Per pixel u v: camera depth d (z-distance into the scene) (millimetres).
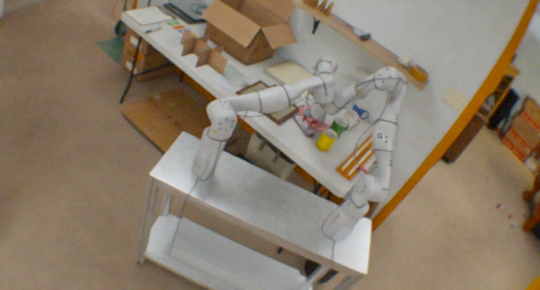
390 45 2051
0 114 2062
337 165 1816
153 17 2270
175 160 1444
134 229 1940
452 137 2007
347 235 1427
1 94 2187
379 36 2070
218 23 2131
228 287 1743
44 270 1515
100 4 3686
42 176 1911
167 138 2479
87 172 2082
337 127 1931
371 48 1942
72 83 2595
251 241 2189
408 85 2077
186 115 2729
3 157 1851
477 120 3445
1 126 2000
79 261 1654
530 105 4648
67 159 2083
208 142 1319
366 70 2203
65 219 1790
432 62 1936
